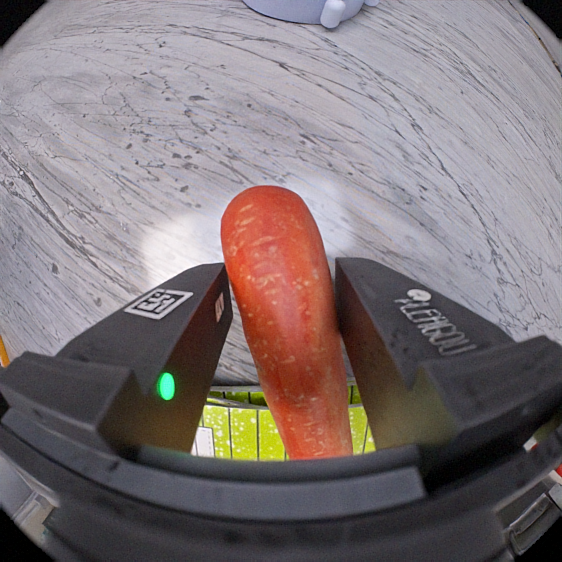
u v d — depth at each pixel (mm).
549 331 163
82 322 156
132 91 134
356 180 146
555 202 145
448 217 149
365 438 129
